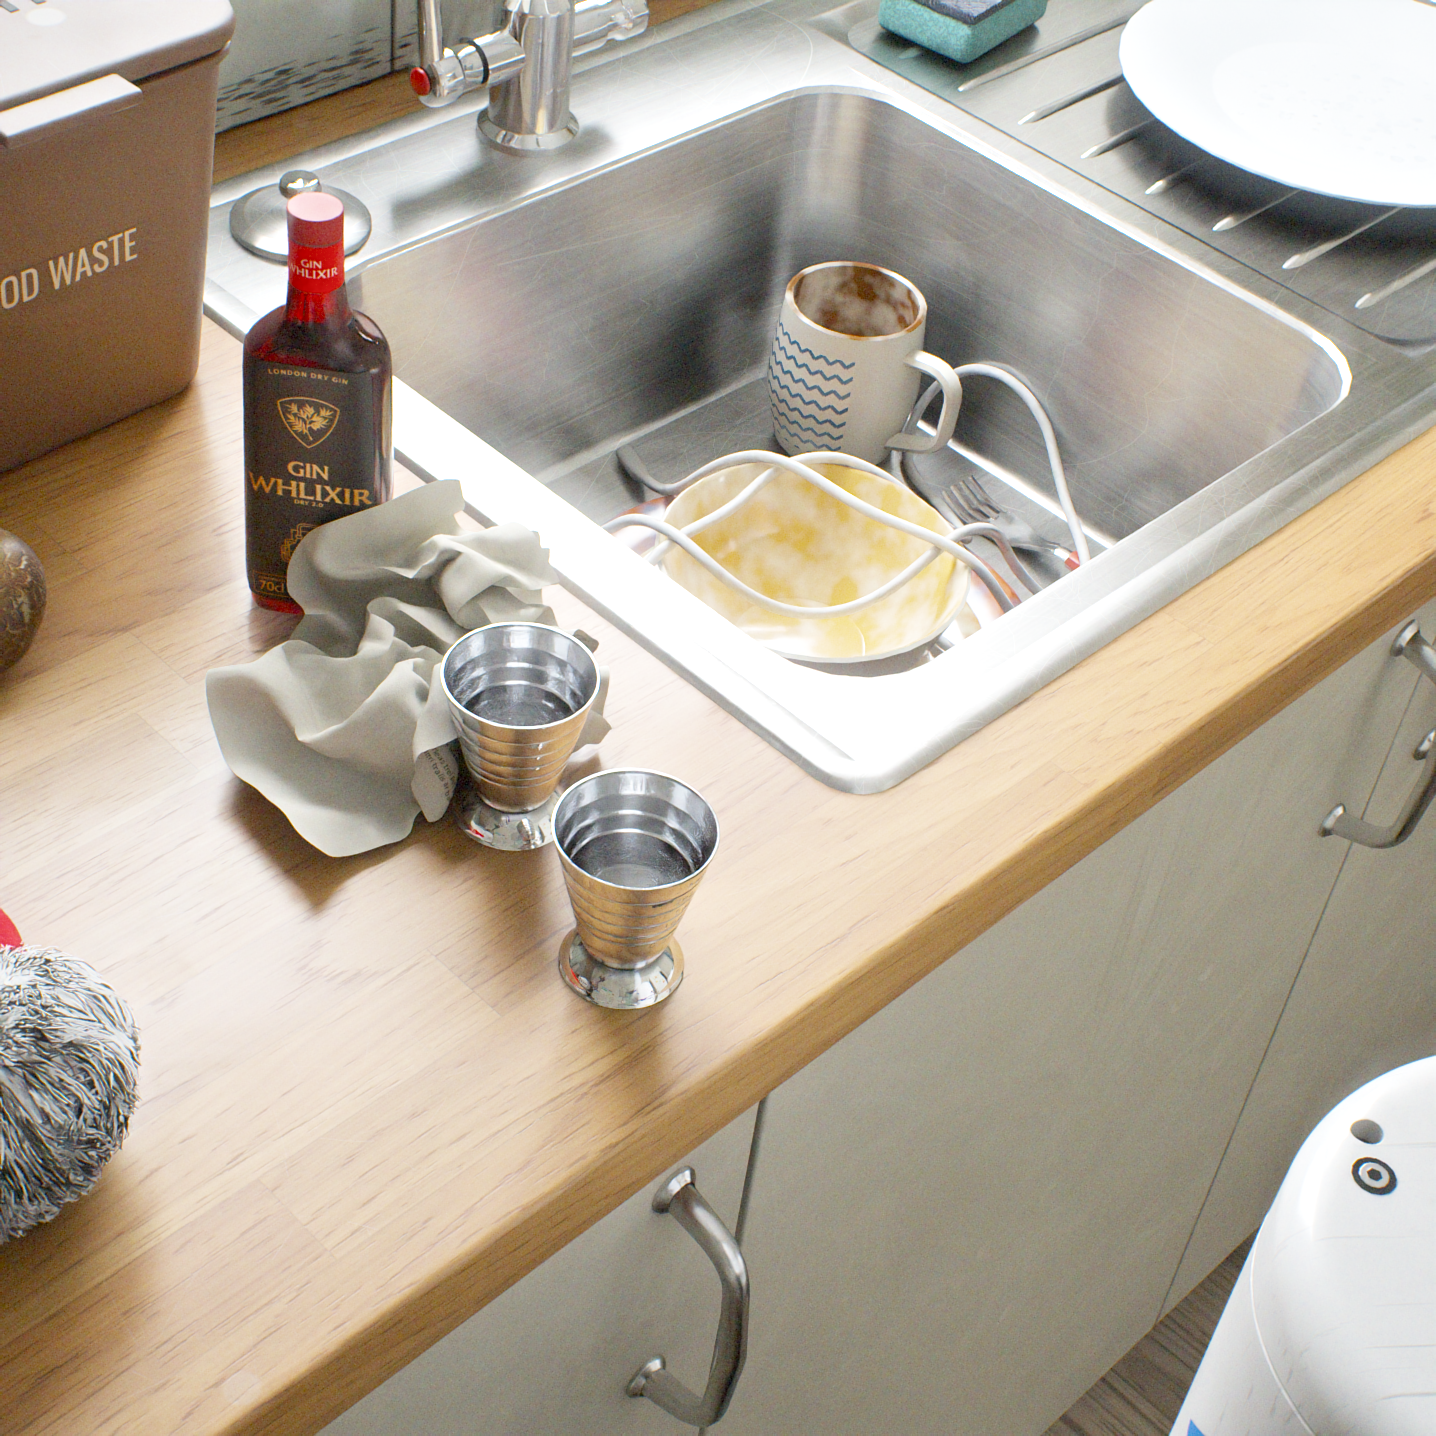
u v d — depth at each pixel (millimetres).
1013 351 1305
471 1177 749
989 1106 1093
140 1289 707
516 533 915
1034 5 1372
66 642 911
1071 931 1040
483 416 1238
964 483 1318
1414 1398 518
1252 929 1252
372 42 1236
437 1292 725
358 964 808
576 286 1240
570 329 1254
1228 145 1268
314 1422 713
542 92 1192
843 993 829
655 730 909
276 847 844
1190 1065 1314
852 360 1266
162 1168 739
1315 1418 531
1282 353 1182
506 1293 817
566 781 884
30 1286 704
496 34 1170
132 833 842
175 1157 743
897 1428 1288
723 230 1306
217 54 926
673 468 1315
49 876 823
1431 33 1396
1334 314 1178
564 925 831
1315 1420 531
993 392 1327
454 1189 745
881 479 1199
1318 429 1102
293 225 826
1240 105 1325
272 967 803
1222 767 1066
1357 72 1369
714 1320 983
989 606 1226
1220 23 1384
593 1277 865
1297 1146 1643
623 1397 956
